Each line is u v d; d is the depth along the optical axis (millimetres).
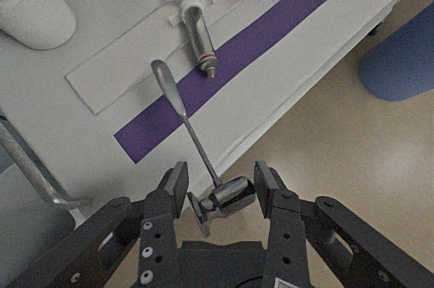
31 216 863
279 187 101
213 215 118
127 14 256
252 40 251
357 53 1343
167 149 220
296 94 287
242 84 239
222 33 253
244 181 126
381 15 320
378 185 1157
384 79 1160
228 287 50
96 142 220
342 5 266
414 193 1152
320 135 1214
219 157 220
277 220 65
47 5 210
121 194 209
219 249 62
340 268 72
